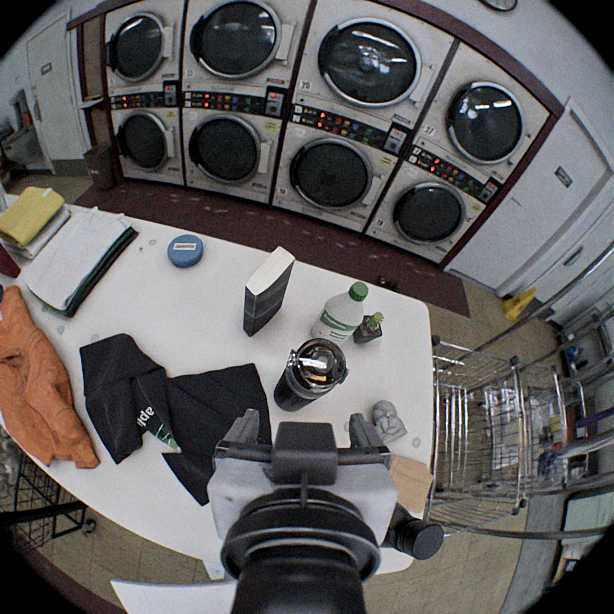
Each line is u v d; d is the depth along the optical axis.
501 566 0.626
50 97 0.961
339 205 1.865
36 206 0.428
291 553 0.055
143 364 0.414
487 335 1.886
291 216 2.098
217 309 0.543
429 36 0.701
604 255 0.306
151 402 0.376
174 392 0.406
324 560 0.051
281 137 1.514
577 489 0.319
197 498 0.319
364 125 1.319
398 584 0.677
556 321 2.282
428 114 1.130
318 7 0.701
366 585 0.682
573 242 1.352
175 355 0.463
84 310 0.448
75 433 0.268
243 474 0.101
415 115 1.165
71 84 0.939
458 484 1.107
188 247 0.579
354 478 0.101
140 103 1.271
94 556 0.429
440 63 0.824
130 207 1.785
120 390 0.367
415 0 0.518
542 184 1.200
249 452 0.124
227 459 0.113
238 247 0.655
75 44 0.604
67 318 0.422
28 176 1.774
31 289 0.376
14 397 0.241
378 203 1.812
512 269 2.002
